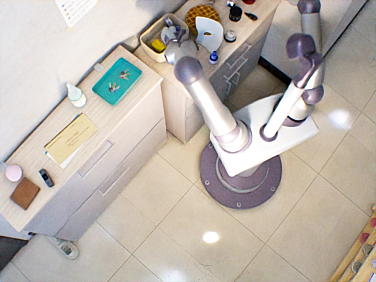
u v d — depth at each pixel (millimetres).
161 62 1845
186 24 1805
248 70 2559
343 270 2257
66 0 1227
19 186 1518
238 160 1718
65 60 1472
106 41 1627
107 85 1656
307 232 2418
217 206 2476
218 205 2477
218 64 1850
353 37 2835
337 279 2242
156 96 1803
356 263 2090
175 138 2608
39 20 1188
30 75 1349
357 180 2510
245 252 2390
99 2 1389
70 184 1652
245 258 2379
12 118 1429
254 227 2434
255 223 2441
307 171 2533
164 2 1797
